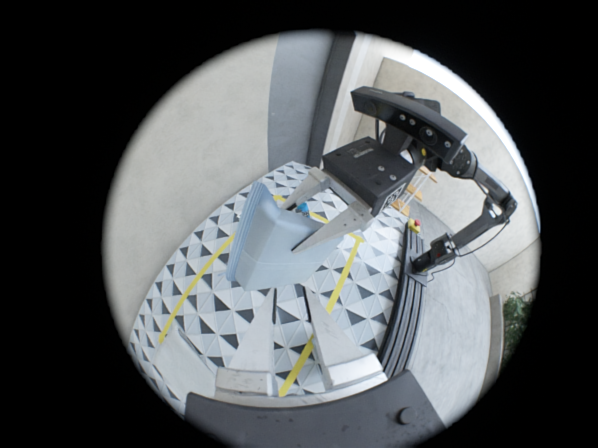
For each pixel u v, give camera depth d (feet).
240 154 1.539
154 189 0.578
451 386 1.814
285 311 1.079
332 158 0.377
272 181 1.969
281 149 3.113
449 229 7.729
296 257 0.450
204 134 0.801
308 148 4.349
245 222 0.300
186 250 1.088
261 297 1.093
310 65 1.220
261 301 1.075
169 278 0.863
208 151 1.017
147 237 0.668
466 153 0.255
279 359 0.843
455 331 3.391
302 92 1.970
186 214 1.188
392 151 0.357
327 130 3.529
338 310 1.176
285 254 0.402
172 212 0.952
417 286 1.331
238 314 0.960
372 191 0.325
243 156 1.620
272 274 0.440
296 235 0.370
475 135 2.188
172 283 0.855
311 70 1.404
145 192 0.474
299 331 1.012
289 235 0.353
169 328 0.613
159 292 0.732
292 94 1.826
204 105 0.504
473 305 4.369
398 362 0.845
